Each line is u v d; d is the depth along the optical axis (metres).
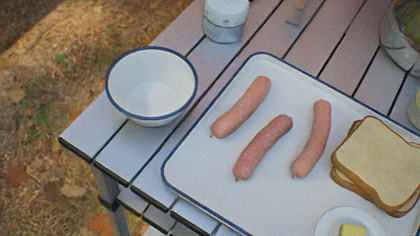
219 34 0.645
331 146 0.577
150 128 0.576
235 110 0.566
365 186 0.521
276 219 0.519
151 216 0.740
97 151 0.553
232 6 0.617
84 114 0.579
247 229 0.510
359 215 0.515
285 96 0.615
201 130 0.576
